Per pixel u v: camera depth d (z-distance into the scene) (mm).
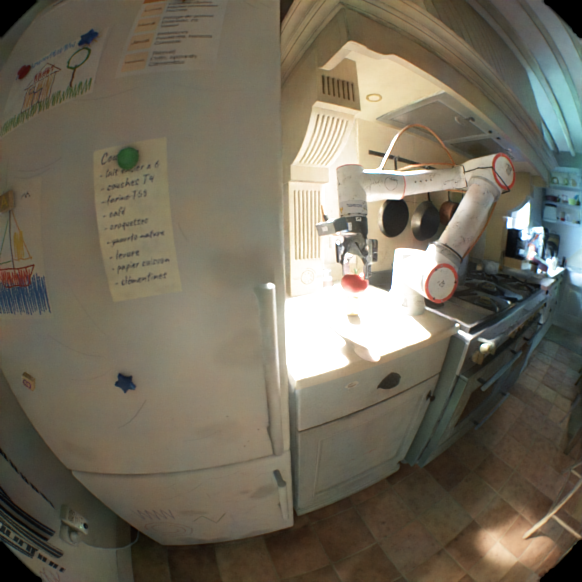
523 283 1166
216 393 360
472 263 1534
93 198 221
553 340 1695
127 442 325
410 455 863
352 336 621
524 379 1312
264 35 220
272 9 201
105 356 278
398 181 544
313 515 741
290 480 519
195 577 383
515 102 510
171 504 411
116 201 235
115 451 320
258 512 537
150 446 344
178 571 390
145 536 515
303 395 500
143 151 229
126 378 289
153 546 477
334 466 679
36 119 138
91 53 135
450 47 363
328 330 662
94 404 286
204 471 411
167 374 322
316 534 646
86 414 283
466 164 581
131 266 264
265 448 440
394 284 775
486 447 886
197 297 308
